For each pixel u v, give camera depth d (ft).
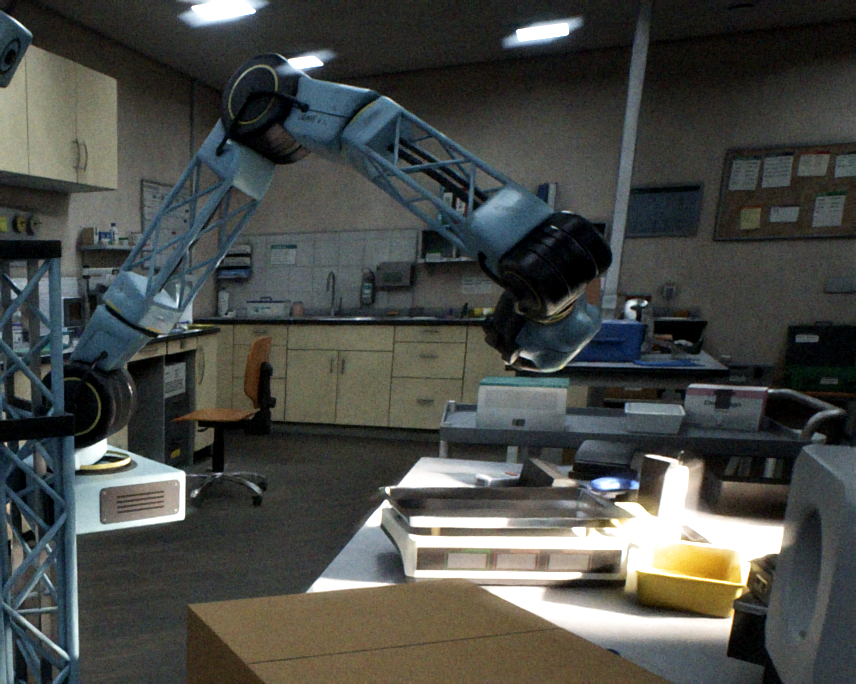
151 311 4.438
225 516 15.969
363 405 22.949
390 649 2.023
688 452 6.378
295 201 24.423
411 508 4.708
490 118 21.878
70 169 15.896
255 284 25.419
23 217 16.355
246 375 15.948
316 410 23.532
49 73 14.978
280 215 24.690
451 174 3.485
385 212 23.448
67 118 15.630
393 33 18.885
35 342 4.452
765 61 19.296
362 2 16.668
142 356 17.091
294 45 19.712
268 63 3.939
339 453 21.320
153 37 18.815
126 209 20.338
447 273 23.103
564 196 21.544
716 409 7.477
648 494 5.577
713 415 7.499
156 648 10.368
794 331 19.948
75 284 18.250
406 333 22.077
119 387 4.667
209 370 20.325
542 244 3.122
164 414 18.489
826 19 18.482
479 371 21.517
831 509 0.799
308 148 3.909
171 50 19.931
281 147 4.069
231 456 21.226
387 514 4.818
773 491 5.381
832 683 0.788
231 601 2.340
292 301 25.053
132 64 19.870
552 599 4.181
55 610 4.585
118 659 10.090
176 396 19.213
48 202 17.387
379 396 22.716
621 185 16.134
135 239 20.259
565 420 8.064
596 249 3.076
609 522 4.264
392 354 22.343
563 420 7.411
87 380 4.569
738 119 19.725
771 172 19.638
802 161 19.360
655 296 21.166
